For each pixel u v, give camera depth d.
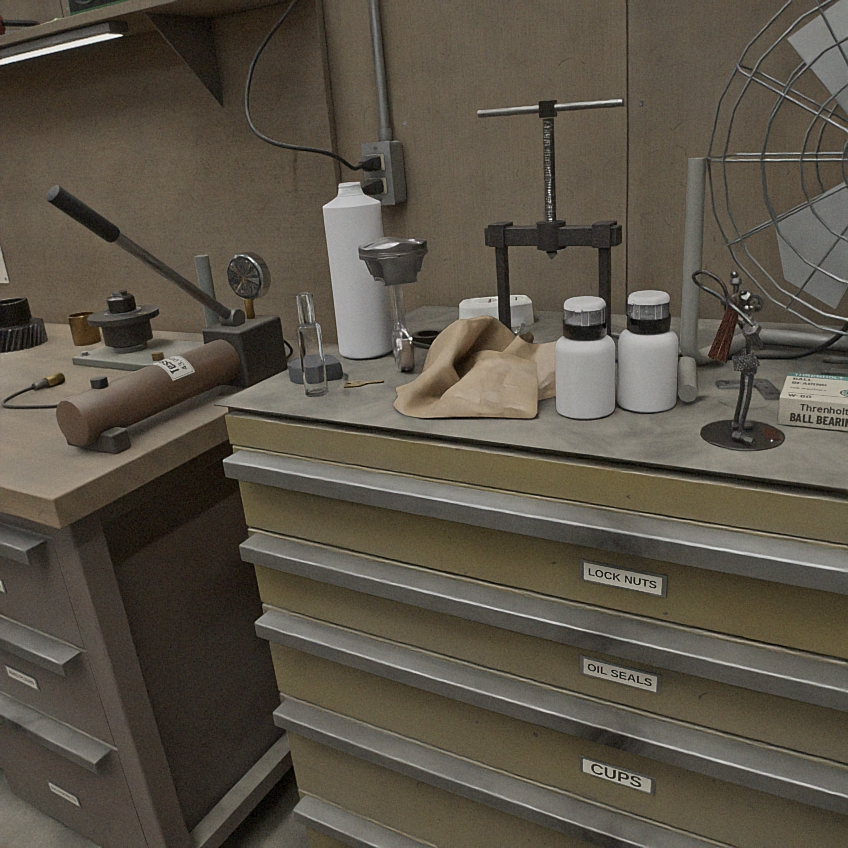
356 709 1.060
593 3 1.100
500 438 0.798
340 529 0.948
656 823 0.872
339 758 1.122
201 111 1.486
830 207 0.791
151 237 1.674
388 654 0.961
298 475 0.902
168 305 1.723
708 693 0.775
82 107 1.638
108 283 1.797
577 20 1.119
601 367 0.803
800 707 0.729
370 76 1.312
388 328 1.112
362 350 1.101
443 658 0.942
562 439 0.782
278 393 0.997
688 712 0.795
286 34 1.335
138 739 1.138
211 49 1.412
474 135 1.260
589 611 0.809
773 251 1.102
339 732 1.058
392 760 1.008
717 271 1.151
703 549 0.685
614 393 0.831
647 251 1.192
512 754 0.943
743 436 0.734
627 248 1.209
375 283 1.076
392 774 1.074
